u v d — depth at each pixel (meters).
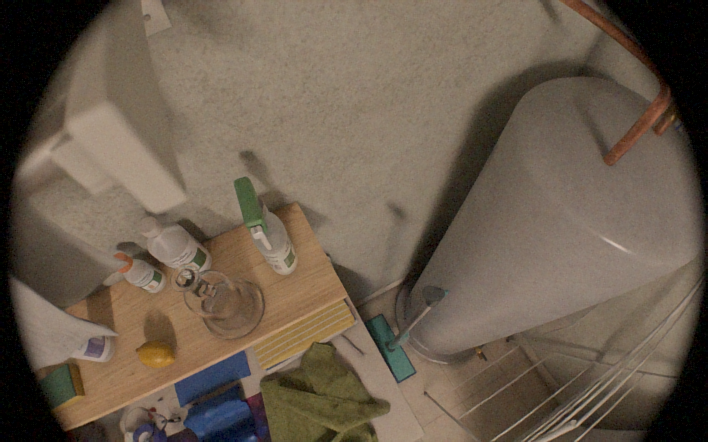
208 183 0.509
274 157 0.536
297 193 0.655
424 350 1.756
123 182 0.093
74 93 0.074
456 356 1.739
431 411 1.615
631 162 0.472
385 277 1.656
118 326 0.551
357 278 1.412
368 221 0.949
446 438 1.553
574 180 0.452
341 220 0.856
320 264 0.607
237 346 0.538
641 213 0.426
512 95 0.736
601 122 0.513
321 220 0.802
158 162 0.095
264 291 0.583
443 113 0.667
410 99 0.579
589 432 1.242
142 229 0.450
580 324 1.240
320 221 0.804
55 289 0.169
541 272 0.591
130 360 0.523
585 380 1.340
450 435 1.559
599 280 0.516
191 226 0.575
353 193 0.767
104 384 0.502
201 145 0.440
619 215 0.425
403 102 0.577
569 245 0.491
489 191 0.644
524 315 0.786
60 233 0.148
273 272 0.600
